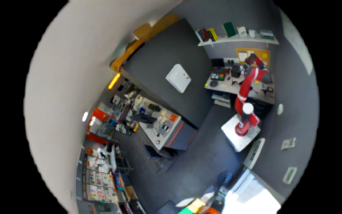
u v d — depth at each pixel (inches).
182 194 47.55
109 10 4.83
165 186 60.64
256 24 11.05
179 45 36.99
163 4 16.40
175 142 58.16
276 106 19.03
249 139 27.31
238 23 18.42
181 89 42.40
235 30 23.63
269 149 14.27
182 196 46.15
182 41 37.16
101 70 32.96
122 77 217.20
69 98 12.38
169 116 57.25
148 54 29.93
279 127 12.34
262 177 8.55
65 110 11.57
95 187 41.45
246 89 21.36
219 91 50.99
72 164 22.81
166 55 34.86
